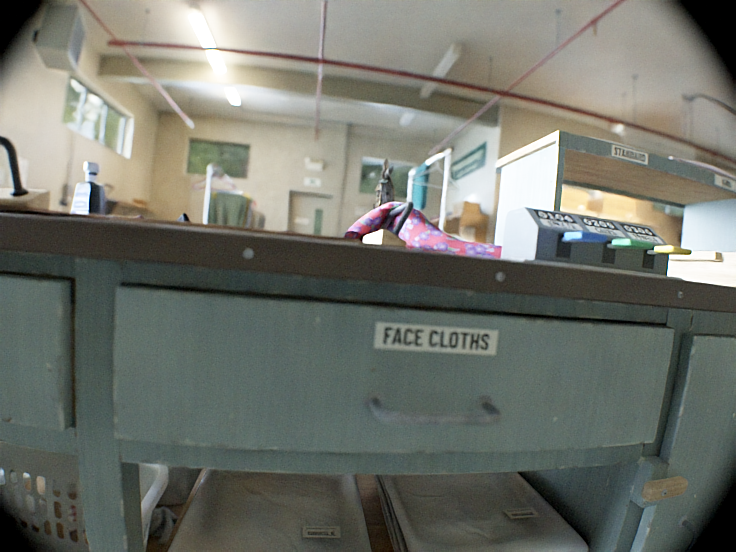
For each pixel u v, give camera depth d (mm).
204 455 338
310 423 333
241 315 318
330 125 6747
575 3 2857
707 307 366
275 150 6849
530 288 333
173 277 323
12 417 295
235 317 318
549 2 2918
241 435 325
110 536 330
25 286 290
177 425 317
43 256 305
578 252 396
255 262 298
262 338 322
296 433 332
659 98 4155
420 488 579
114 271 316
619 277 346
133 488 356
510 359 356
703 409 395
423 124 6273
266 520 483
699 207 977
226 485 556
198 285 327
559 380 365
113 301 317
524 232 411
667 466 395
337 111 6056
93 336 317
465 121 5189
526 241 406
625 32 3081
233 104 6055
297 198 7115
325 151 6975
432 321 342
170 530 787
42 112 3486
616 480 439
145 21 3659
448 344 345
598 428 377
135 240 284
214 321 315
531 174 802
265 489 546
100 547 329
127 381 309
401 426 345
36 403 298
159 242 287
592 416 375
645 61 3464
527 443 365
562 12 3015
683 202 1014
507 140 5160
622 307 388
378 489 648
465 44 3788
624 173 842
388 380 340
